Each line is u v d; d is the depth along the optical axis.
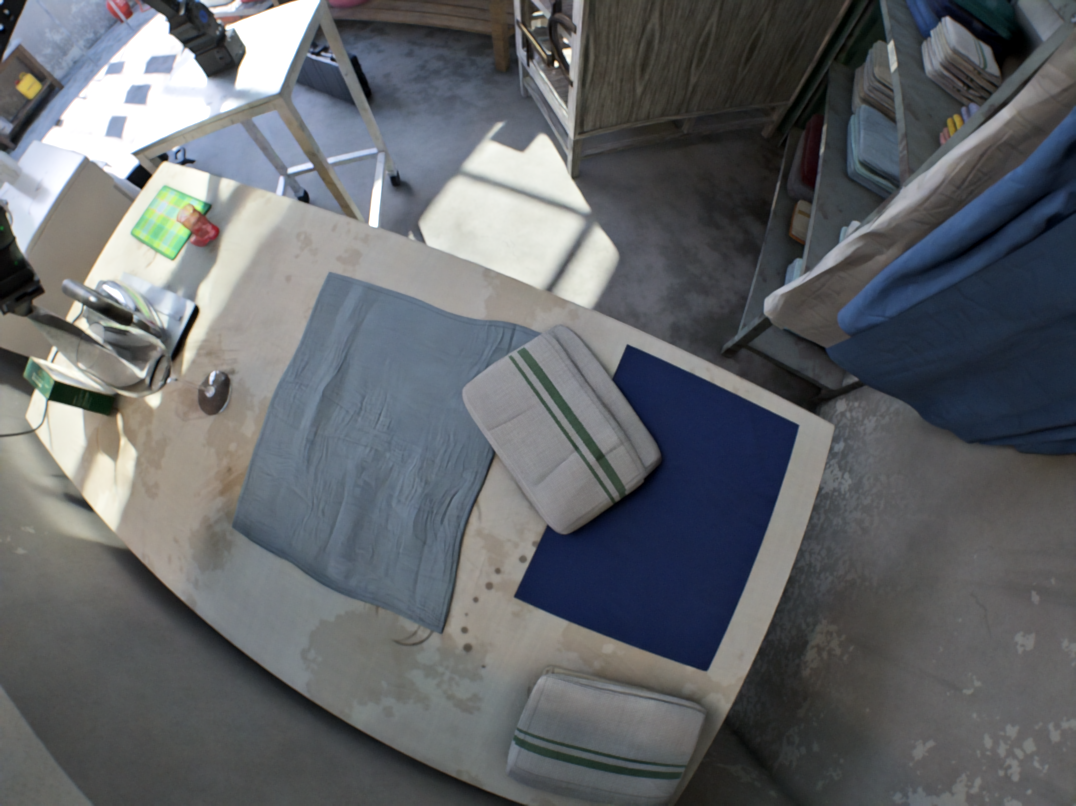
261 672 0.456
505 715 0.441
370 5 1.603
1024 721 0.283
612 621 0.470
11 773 0.103
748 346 1.255
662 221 1.506
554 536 0.492
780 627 1.001
